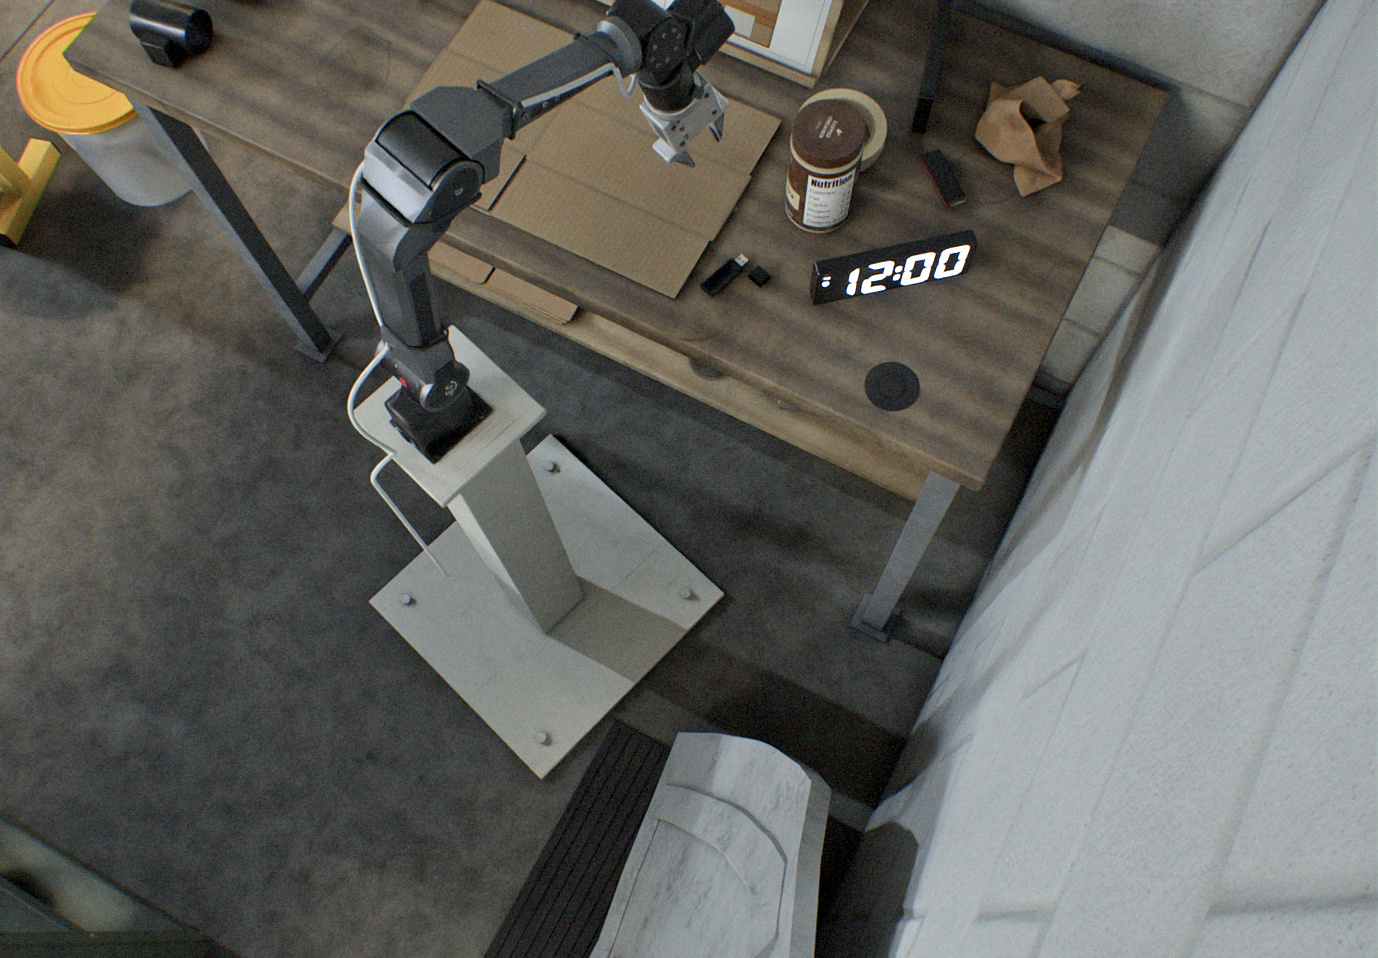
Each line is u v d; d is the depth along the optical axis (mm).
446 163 1019
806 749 2100
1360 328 572
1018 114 1401
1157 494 879
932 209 1454
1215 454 750
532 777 2095
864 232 1445
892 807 1738
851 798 2070
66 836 2079
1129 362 1506
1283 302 774
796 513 2252
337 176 1491
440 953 1999
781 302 1415
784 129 1499
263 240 2046
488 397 1407
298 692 2156
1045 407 2314
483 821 2071
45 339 2417
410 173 1026
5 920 1582
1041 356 1383
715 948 1332
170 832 2077
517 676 2145
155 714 2149
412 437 1346
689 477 2282
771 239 1445
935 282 1419
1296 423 602
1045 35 1553
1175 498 807
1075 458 1586
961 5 1577
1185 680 574
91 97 2265
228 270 2463
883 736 2105
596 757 2099
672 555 2216
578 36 1129
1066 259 1426
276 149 1507
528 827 2066
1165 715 578
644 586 2197
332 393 2360
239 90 1540
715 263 1435
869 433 1366
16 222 2476
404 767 2106
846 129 1318
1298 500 535
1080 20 1502
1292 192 937
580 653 2156
